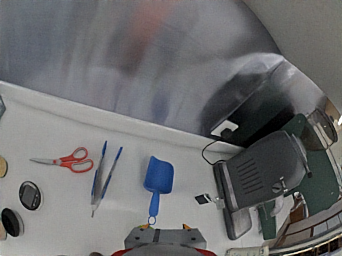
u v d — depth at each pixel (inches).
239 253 8.97
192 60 9.79
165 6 6.01
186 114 15.14
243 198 13.80
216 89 12.52
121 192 11.38
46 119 10.34
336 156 25.63
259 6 4.48
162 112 14.43
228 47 8.83
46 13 3.16
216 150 23.66
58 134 10.64
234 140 22.01
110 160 12.95
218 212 15.33
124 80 10.52
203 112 15.17
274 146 12.31
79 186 9.21
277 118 18.16
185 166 18.13
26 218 3.14
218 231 13.06
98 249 6.08
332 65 2.23
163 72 10.48
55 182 7.75
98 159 12.19
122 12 5.85
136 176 13.48
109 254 6.24
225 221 14.19
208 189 17.39
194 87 12.12
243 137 21.64
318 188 8.33
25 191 4.34
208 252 3.03
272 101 14.50
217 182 18.45
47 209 5.57
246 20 6.64
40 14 2.83
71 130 12.01
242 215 15.31
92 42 7.06
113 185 11.39
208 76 11.20
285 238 47.36
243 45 8.58
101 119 13.53
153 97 12.57
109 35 7.04
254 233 14.86
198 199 14.63
